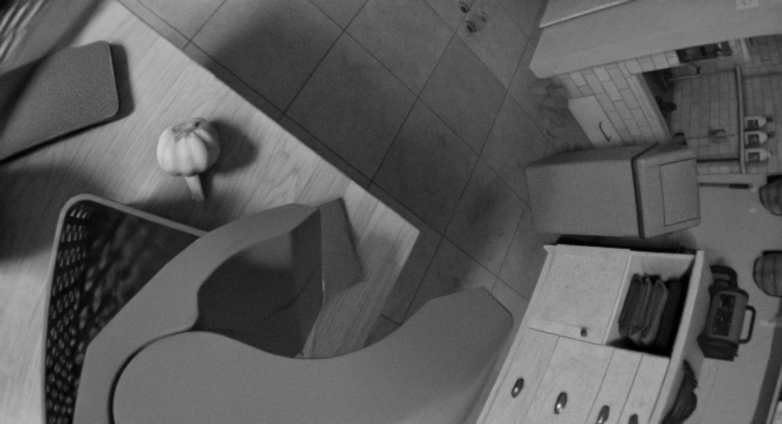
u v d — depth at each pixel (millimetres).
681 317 1328
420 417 85
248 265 131
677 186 1447
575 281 1818
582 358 1563
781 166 1624
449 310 120
